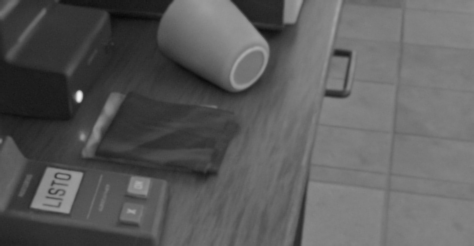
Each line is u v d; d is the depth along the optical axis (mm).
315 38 999
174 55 917
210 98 900
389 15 3126
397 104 2647
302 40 996
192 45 889
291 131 848
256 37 876
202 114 858
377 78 2774
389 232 2172
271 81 925
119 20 1048
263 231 729
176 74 941
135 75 942
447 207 2246
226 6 896
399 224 2196
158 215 714
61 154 826
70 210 706
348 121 2579
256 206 756
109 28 936
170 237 725
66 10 929
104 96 909
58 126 865
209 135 830
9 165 733
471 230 2171
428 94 2689
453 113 2600
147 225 701
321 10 1056
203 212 751
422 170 2376
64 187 730
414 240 2146
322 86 916
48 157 823
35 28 891
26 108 865
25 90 853
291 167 800
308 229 2190
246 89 913
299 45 987
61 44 870
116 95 891
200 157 801
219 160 807
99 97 907
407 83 2747
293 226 739
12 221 704
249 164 806
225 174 794
